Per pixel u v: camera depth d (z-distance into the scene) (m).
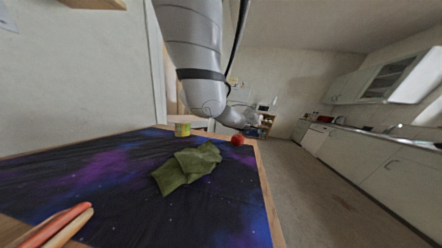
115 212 0.140
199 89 0.111
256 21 1.269
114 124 0.390
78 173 0.193
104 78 0.330
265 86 2.009
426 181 0.605
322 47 1.582
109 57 0.328
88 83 0.300
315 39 1.435
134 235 0.120
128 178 0.196
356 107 1.537
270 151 1.543
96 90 0.320
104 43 0.310
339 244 0.519
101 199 0.154
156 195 0.171
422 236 0.599
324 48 1.598
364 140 0.950
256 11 1.136
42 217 0.125
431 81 0.915
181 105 2.491
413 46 1.135
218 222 0.145
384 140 0.816
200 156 0.276
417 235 0.614
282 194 0.781
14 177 0.169
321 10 1.030
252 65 1.911
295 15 1.121
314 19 1.137
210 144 0.391
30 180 0.167
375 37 1.264
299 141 1.917
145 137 0.384
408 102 0.999
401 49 1.225
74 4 0.228
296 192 0.819
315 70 1.775
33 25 0.209
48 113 0.252
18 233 0.110
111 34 0.319
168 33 0.082
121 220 0.133
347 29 1.206
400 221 0.683
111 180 0.187
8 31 0.190
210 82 0.115
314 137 1.582
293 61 1.781
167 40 0.087
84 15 0.264
